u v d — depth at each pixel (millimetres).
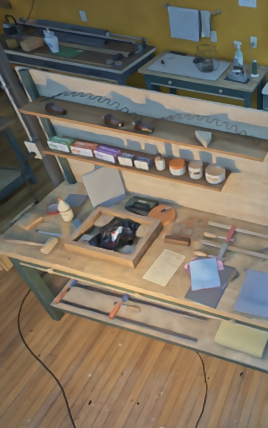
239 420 2205
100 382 2336
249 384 2358
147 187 2334
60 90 1998
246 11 3778
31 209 2285
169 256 2052
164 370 2402
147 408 2236
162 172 2003
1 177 3529
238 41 3904
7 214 3388
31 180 3679
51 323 2617
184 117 1884
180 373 2392
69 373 2371
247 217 2258
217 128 1871
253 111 1746
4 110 4744
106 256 1974
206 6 3858
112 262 2000
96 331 2583
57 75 1935
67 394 2280
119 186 2309
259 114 1747
